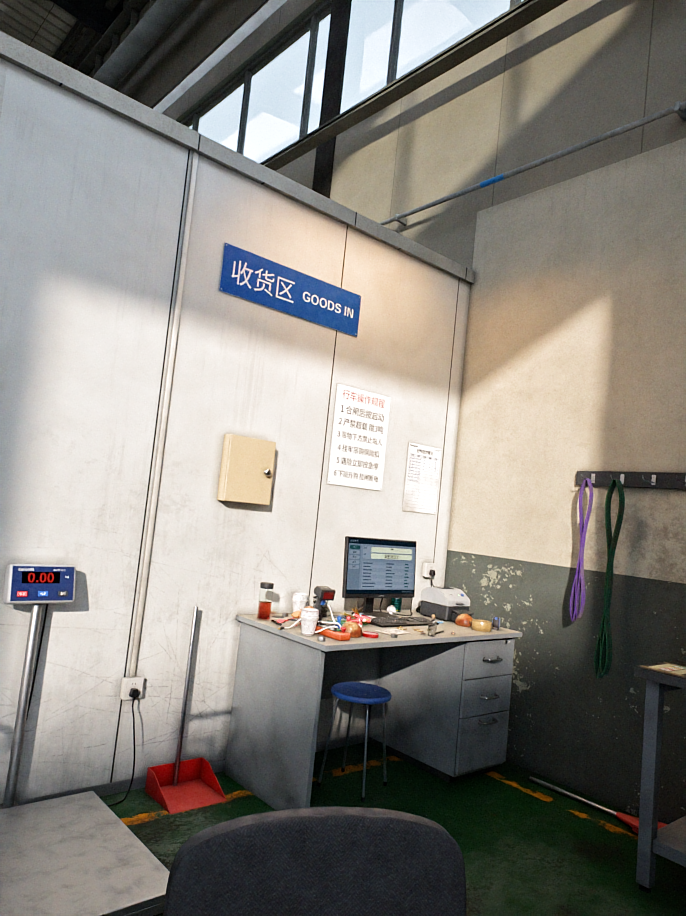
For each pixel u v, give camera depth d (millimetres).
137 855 2255
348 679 3657
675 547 3223
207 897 963
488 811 3075
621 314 3586
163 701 3017
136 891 2054
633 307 3540
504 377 4116
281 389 3428
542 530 3780
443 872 1078
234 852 993
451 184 4675
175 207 3038
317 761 3463
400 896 1060
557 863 2665
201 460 3131
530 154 4187
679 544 3211
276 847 1021
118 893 2036
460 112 4699
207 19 8179
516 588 3861
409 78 4792
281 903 1008
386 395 3921
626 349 3539
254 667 3116
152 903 2032
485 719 3465
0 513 2573
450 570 4244
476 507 4152
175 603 3051
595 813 3184
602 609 3458
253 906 991
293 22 6647
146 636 2961
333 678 3587
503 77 4439
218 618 3197
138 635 2922
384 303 3905
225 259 3202
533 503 3846
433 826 1110
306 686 2814
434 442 4200
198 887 960
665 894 2525
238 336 3259
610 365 3596
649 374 3428
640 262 3544
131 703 2920
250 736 3071
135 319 2918
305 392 3530
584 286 3777
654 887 2566
